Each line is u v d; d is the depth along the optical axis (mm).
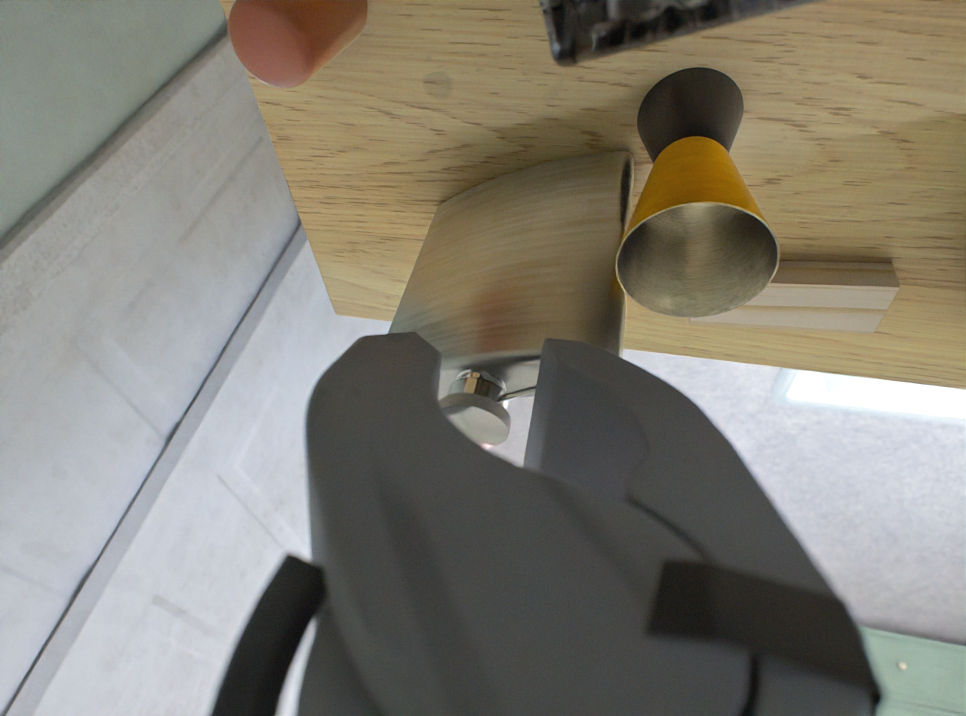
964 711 2493
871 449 1824
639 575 74
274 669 74
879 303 250
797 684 63
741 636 65
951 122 202
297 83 241
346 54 227
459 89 229
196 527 893
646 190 178
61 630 697
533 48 211
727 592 71
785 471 2022
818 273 253
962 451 1741
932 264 247
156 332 814
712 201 152
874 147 214
